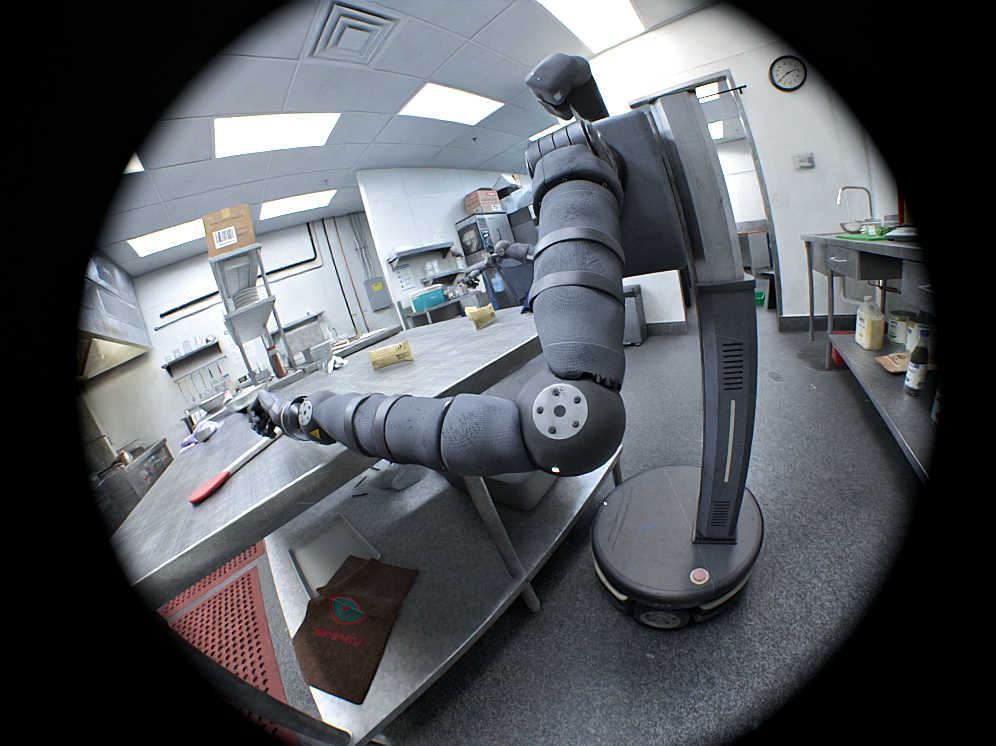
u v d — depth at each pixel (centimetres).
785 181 159.4
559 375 22.4
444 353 80.6
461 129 320.6
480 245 443.4
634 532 76.1
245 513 26.9
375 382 73.0
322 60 124.5
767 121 143.9
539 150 31.1
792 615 46.6
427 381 59.0
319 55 118.2
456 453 24.3
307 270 439.9
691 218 42.2
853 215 131.1
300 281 434.1
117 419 211.5
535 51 184.4
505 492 101.2
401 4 102.5
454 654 55.1
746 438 49.8
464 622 64.2
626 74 193.1
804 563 57.4
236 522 25.7
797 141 136.2
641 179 36.9
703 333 49.2
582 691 52.8
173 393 279.3
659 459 136.9
